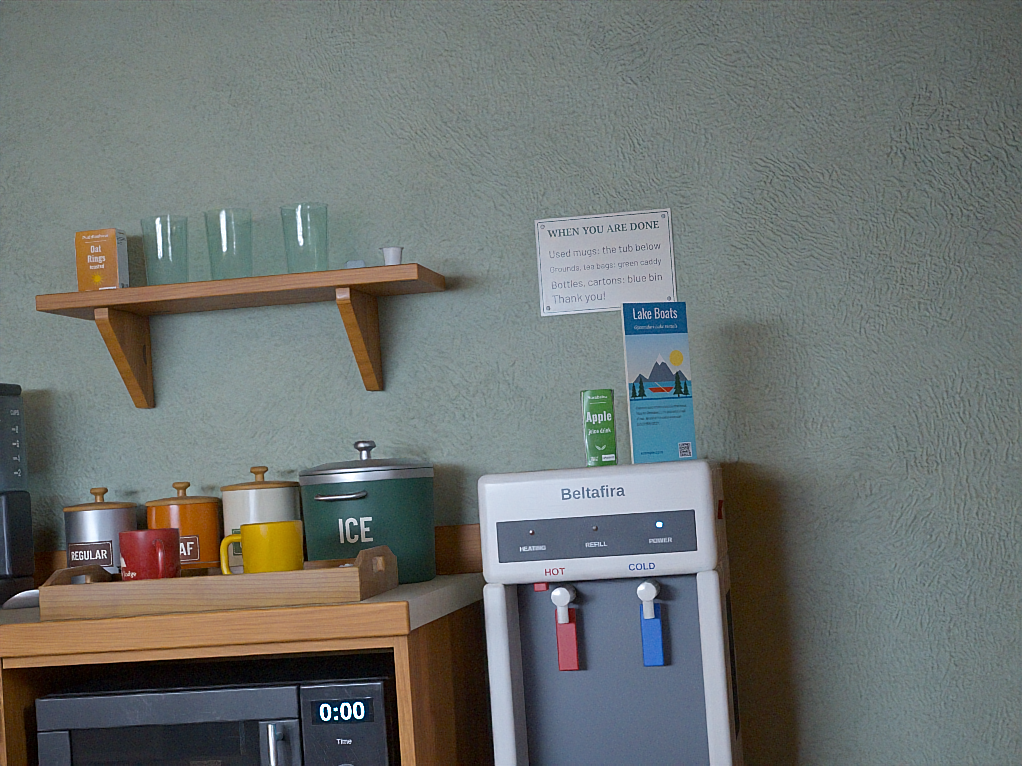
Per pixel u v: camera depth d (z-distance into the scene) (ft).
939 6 9.736
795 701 9.733
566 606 8.756
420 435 10.059
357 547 9.252
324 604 8.167
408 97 10.126
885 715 9.666
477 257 10.042
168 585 8.289
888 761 9.656
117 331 9.789
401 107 10.129
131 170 10.336
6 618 8.736
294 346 10.175
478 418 10.016
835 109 9.796
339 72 10.185
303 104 10.208
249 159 10.241
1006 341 9.637
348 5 10.191
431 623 8.704
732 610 9.556
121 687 8.718
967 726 9.605
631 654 8.915
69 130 10.397
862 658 9.692
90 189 10.369
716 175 9.876
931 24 9.739
